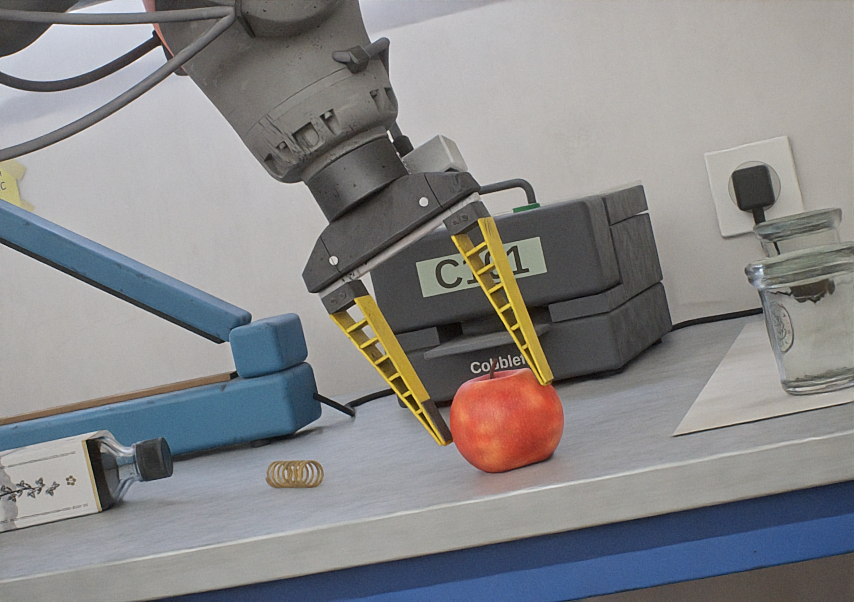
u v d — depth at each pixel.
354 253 1.284
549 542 1.224
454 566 1.241
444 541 1.204
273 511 1.325
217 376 1.766
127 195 2.105
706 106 1.939
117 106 1.214
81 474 1.515
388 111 1.281
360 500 1.288
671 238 1.962
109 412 1.765
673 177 1.955
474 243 1.685
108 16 1.205
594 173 1.975
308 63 1.255
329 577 1.263
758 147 1.919
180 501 1.483
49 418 1.787
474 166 2.005
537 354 1.266
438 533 1.205
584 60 1.965
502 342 1.630
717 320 1.940
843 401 1.232
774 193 1.920
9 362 2.162
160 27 1.285
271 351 1.720
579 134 1.974
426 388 1.713
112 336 2.127
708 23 1.930
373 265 1.296
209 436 1.741
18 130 2.130
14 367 2.161
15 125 2.131
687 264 1.960
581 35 1.963
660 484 1.166
